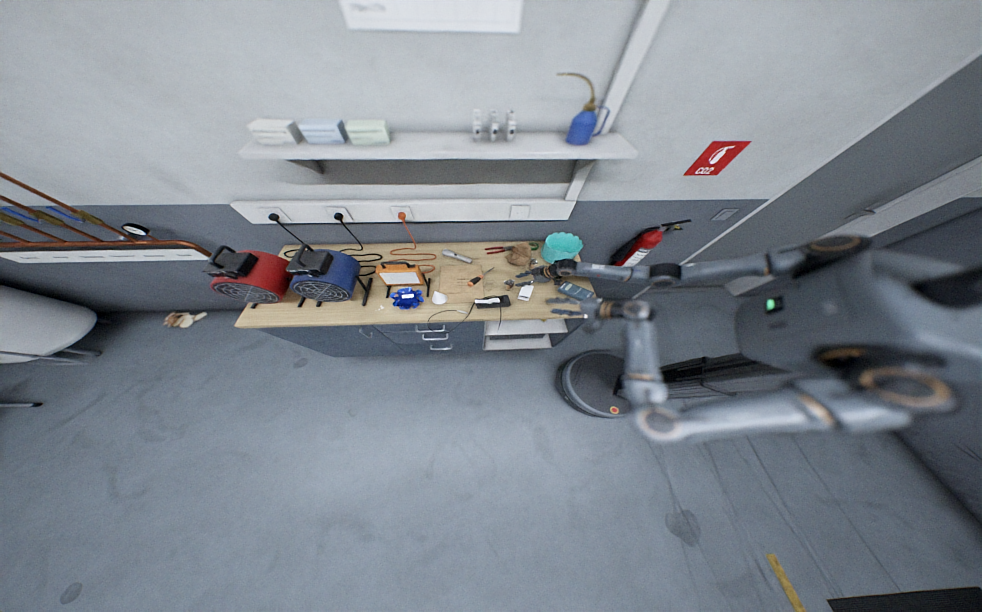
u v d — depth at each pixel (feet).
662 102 2.529
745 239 5.488
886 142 3.481
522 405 5.425
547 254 4.064
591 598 3.760
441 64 2.176
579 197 3.644
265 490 4.460
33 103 2.311
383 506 4.358
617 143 2.599
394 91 2.345
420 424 5.159
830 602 3.774
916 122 3.238
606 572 3.927
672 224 3.966
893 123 3.237
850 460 4.918
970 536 4.269
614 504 4.436
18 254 4.235
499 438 5.031
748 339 1.959
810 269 1.847
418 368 5.886
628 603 3.737
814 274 1.781
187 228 3.880
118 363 5.818
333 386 5.593
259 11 1.848
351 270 3.256
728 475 4.729
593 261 5.294
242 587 3.758
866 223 4.876
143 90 2.256
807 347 1.578
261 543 4.049
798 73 2.349
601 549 4.084
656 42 2.103
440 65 2.182
